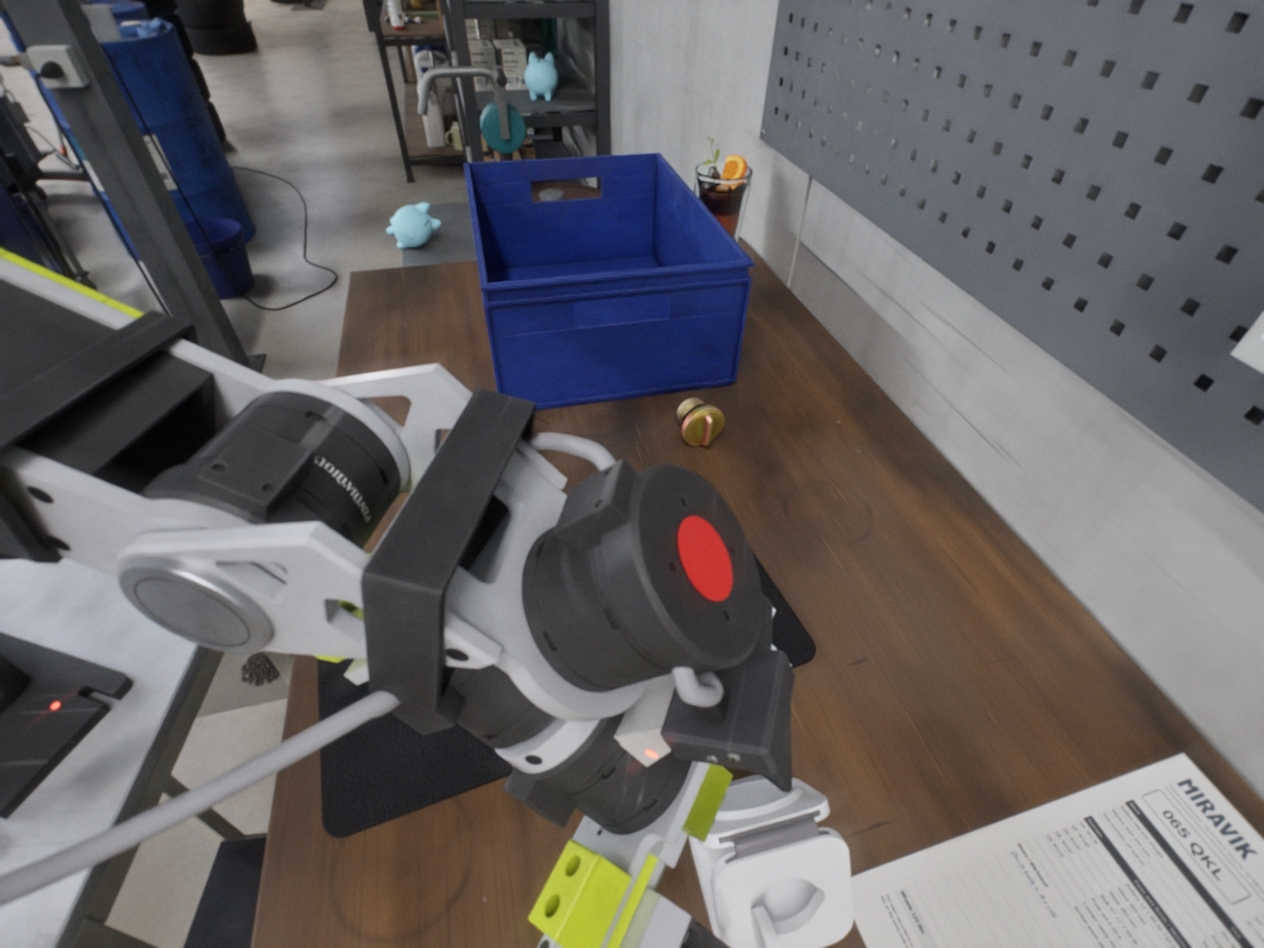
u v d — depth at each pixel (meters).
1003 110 0.558
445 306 0.953
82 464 0.170
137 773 0.434
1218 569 0.465
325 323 2.634
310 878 0.406
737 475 0.693
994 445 0.657
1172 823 0.441
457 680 0.211
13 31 1.597
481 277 0.660
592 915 0.225
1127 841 0.432
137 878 1.171
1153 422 0.474
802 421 0.766
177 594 0.169
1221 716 0.480
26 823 0.409
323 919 0.391
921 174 0.669
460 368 0.833
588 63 2.163
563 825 0.239
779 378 0.832
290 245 3.179
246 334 2.558
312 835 0.425
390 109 5.076
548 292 0.669
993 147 0.574
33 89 5.286
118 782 0.429
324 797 0.438
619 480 0.170
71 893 0.382
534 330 0.695
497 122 1.641
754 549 0.616
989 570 0.604
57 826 0.408
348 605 0.232
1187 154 0.423
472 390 0.798
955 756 0.473
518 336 0.695
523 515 0.205
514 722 0.221
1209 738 0.491
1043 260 0.543
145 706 0.468
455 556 0.159
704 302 0.723
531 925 0.391
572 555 0.181
